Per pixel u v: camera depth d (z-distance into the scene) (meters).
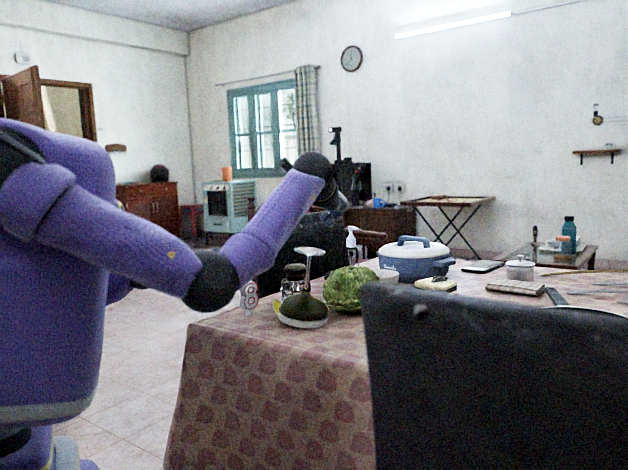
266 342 0.965
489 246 5.184
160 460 1.906
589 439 0.512
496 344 0.548
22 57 5.716
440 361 0.601
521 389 0.543
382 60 5.628
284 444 0.959
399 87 5.549
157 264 0.690
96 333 0.783
